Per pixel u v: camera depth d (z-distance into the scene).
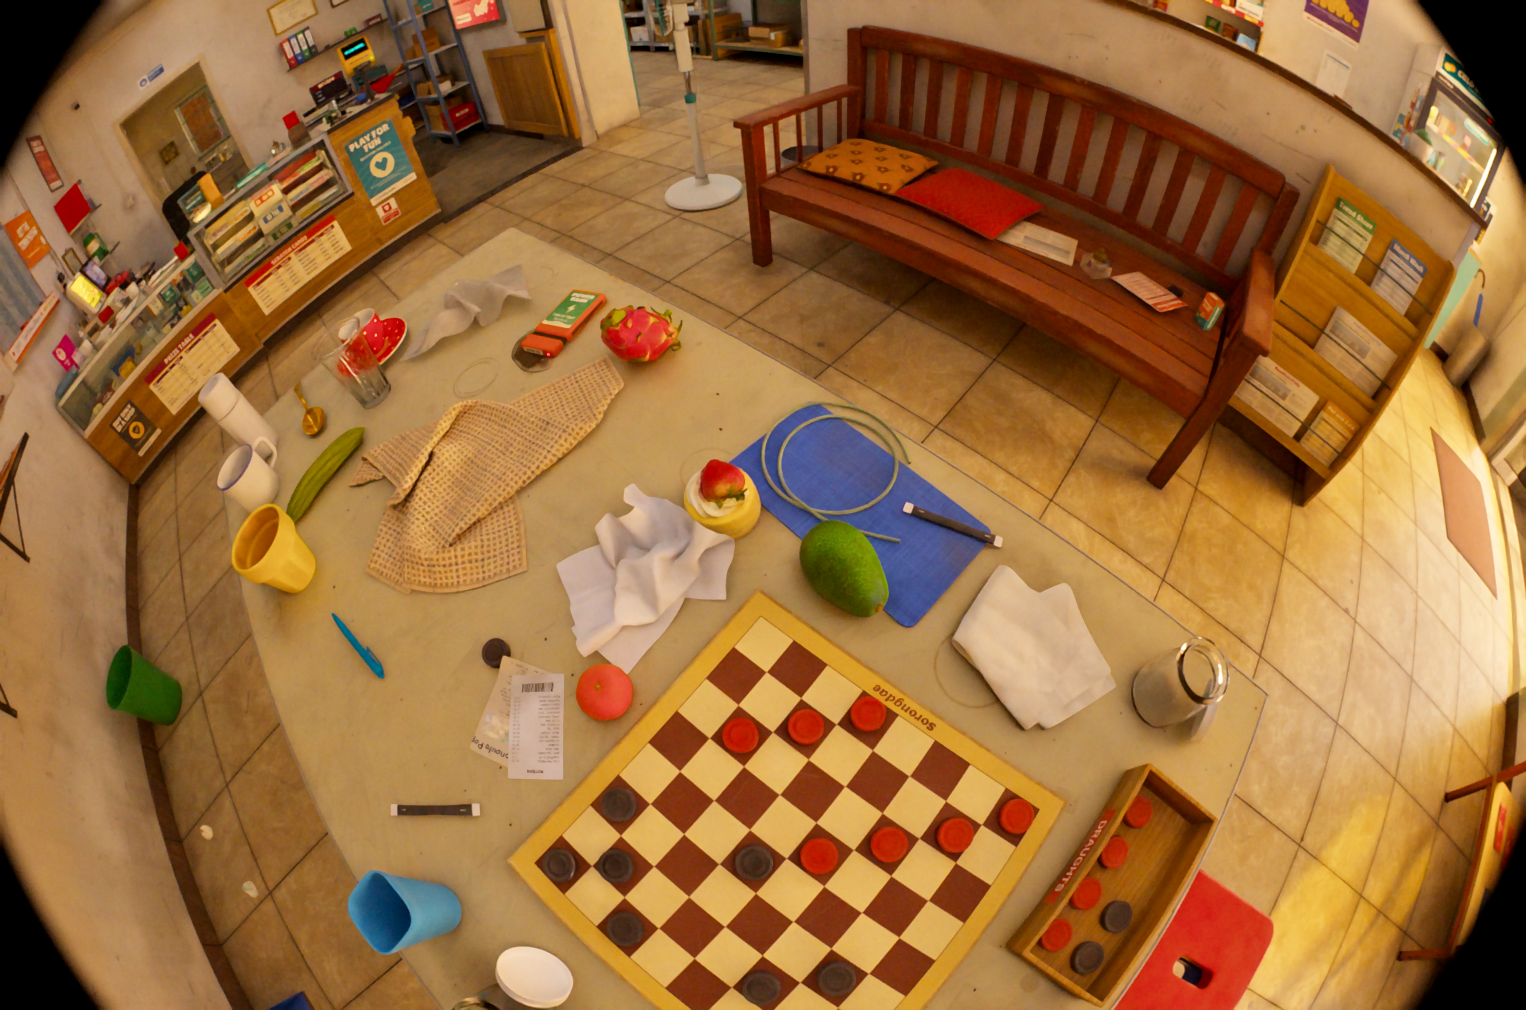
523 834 0.427
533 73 2.724
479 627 0.544
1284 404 1.248
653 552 0.535
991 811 0.406
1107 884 0.355
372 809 0.433
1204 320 1.250
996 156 1.714
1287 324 1.159
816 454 0.630
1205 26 1.835
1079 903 0.344
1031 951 0.335
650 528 0.566
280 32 2.453
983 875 0.376
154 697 1.065
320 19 2.680
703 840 0.414
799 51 3.696
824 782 0.436
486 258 0.966
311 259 2.200
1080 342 1.337
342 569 0.595
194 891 0.821
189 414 1.981
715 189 2.428
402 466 0.652
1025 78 1.345
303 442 0.736
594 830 0.421
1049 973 0.297
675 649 0.521
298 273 2.180
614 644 0.523
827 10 1.653
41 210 1.059
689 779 0.444
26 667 0.586
